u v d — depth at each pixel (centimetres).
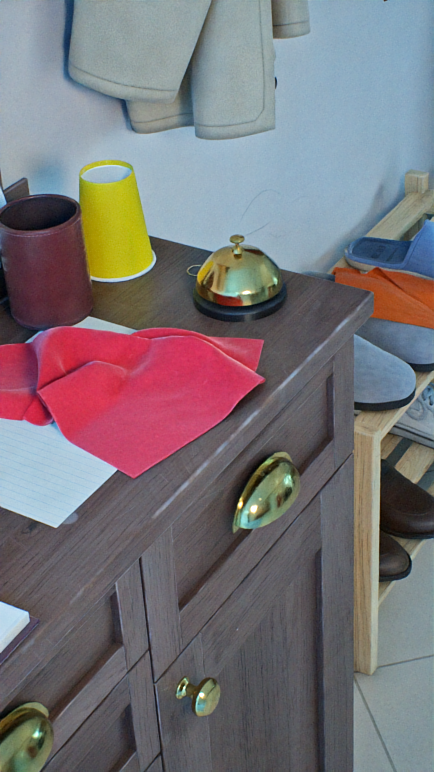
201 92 151.8
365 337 194.2
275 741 144.4
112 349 119.8
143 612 110.4
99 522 103.5
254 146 193.1
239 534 123.8
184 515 112.1
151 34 144.5
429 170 250.4
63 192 158.0
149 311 127.8
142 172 170.7
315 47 200.9
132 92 147.1
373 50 217.6
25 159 150.5
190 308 127.8
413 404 222.4
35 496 106.3
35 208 126.4
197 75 151.3
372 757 185.4
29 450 111.2
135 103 159.6
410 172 233.2
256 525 120.4
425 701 193.0
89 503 105.4
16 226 126.2
